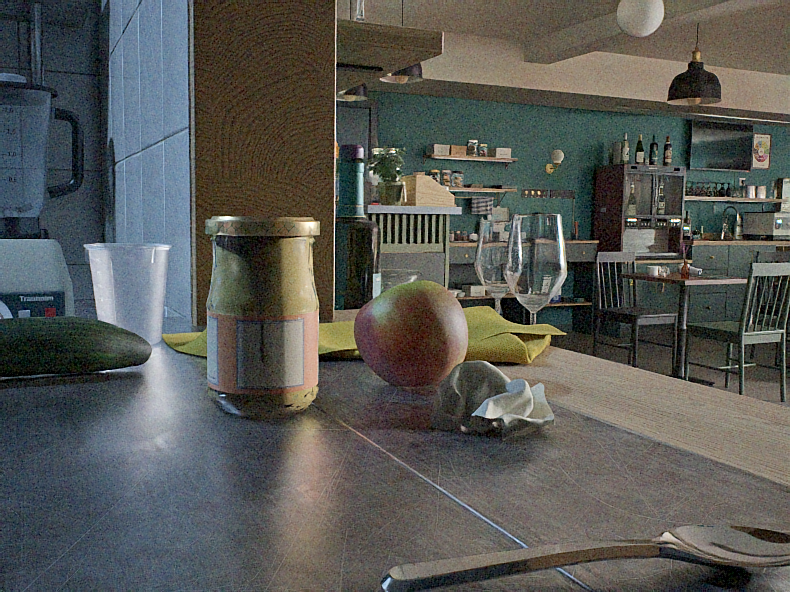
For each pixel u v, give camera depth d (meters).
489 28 5.981
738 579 0.240
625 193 7.389
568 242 7.341
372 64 1.049
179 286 0.877
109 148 1.530
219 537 0.266
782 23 5.700
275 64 0.769
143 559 0.248
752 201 8.487
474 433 0.398
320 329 0.647
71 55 1.654
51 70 1.641
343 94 4.946
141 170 1.134
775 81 7.673
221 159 0.756
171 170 0.902
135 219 1.208
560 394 0.488
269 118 0.772
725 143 8.402
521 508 0.296
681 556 0.237
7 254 1.340
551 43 6.096
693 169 8.249
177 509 0.290
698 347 6.972
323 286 0.813
